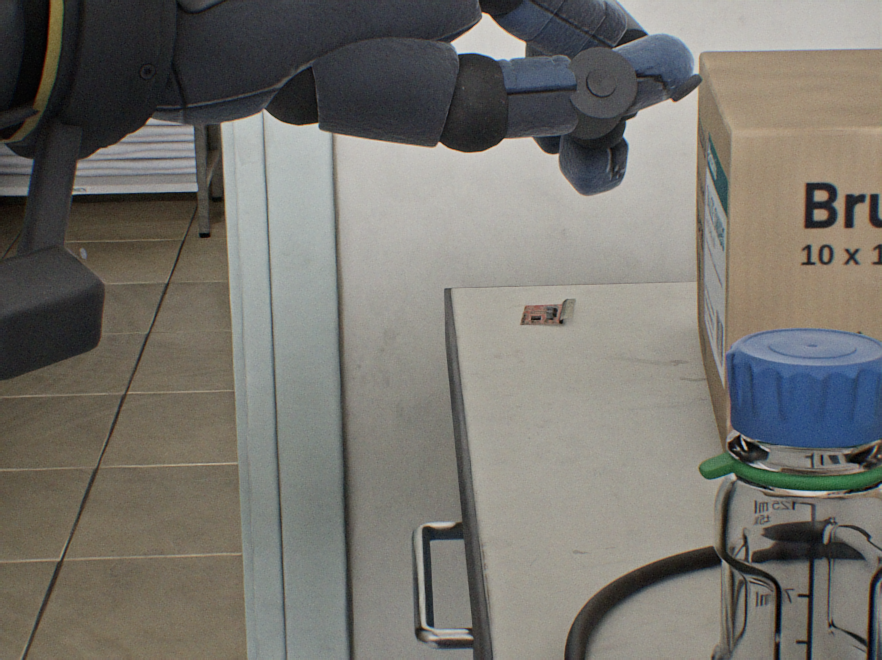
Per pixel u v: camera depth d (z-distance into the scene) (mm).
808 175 978
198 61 477
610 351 1199
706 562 893
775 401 677
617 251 1398
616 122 507
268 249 1380
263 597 1445
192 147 5389
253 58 479
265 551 1436
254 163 1363
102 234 5402
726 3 1355
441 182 1382
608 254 1398
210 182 5753
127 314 4673
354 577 1456
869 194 979
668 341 1216
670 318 1262
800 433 676
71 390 4151
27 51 457
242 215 1372
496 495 982
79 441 3857
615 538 929
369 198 1383
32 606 3146
